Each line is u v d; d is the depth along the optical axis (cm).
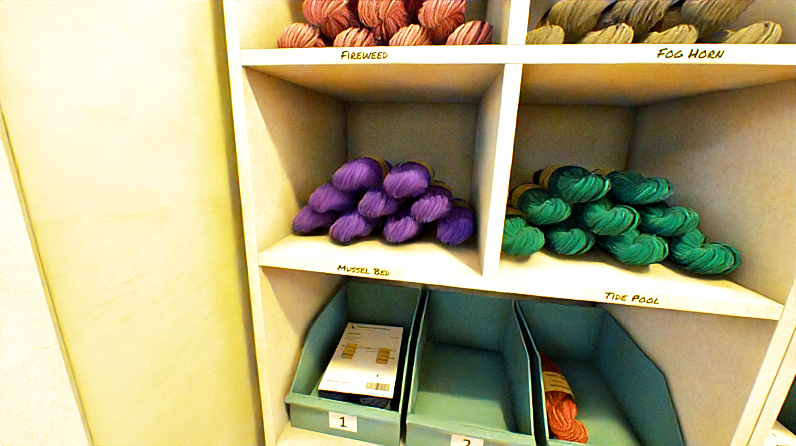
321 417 53.8
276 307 50.0
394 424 51.3
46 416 27.5
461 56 33.2
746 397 36.9
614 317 67.5
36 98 26.5
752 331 36.9
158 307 39.8
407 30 39.5
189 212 43.6
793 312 33.5
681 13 38.3
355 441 53.4
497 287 38.8
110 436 34.7
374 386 58.2
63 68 28.2
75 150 29.6
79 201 30.3
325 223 52.3
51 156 27.8
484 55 32.8
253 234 43.1
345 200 48.6
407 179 42.0
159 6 36.8
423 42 41.5
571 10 37.1
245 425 60.1
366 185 47.7
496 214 36.6
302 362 57.5
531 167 71.4
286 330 53.7
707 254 38.4
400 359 73.2
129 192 35.1
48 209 27.9
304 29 40.6
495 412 59.6
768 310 33.9
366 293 80.0
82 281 31.0
